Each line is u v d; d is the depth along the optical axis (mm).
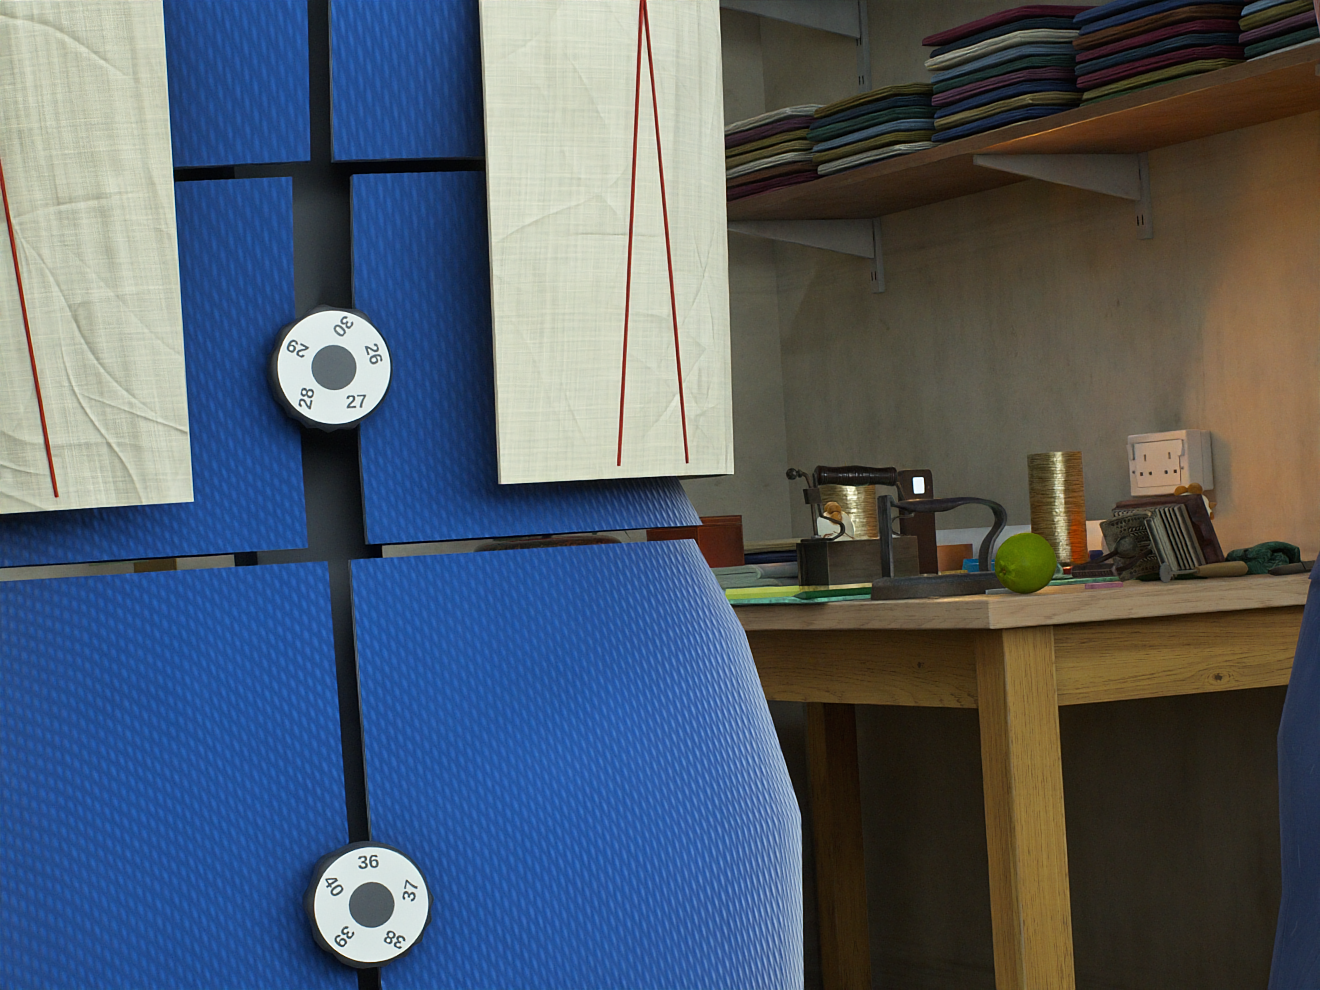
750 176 5067
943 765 5134
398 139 1092
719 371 1150
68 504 1060
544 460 1087
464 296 1114
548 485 1131
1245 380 4340
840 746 5261
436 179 1100
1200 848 4491
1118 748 4669
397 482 1111
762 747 1179
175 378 1056
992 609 3188
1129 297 4585
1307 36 3754
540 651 1119
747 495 5537
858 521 3998
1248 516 4349
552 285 1088
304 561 1167
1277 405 4277
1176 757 4535
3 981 1084
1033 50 4334
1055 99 4342
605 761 1123
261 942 1083
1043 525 4086
